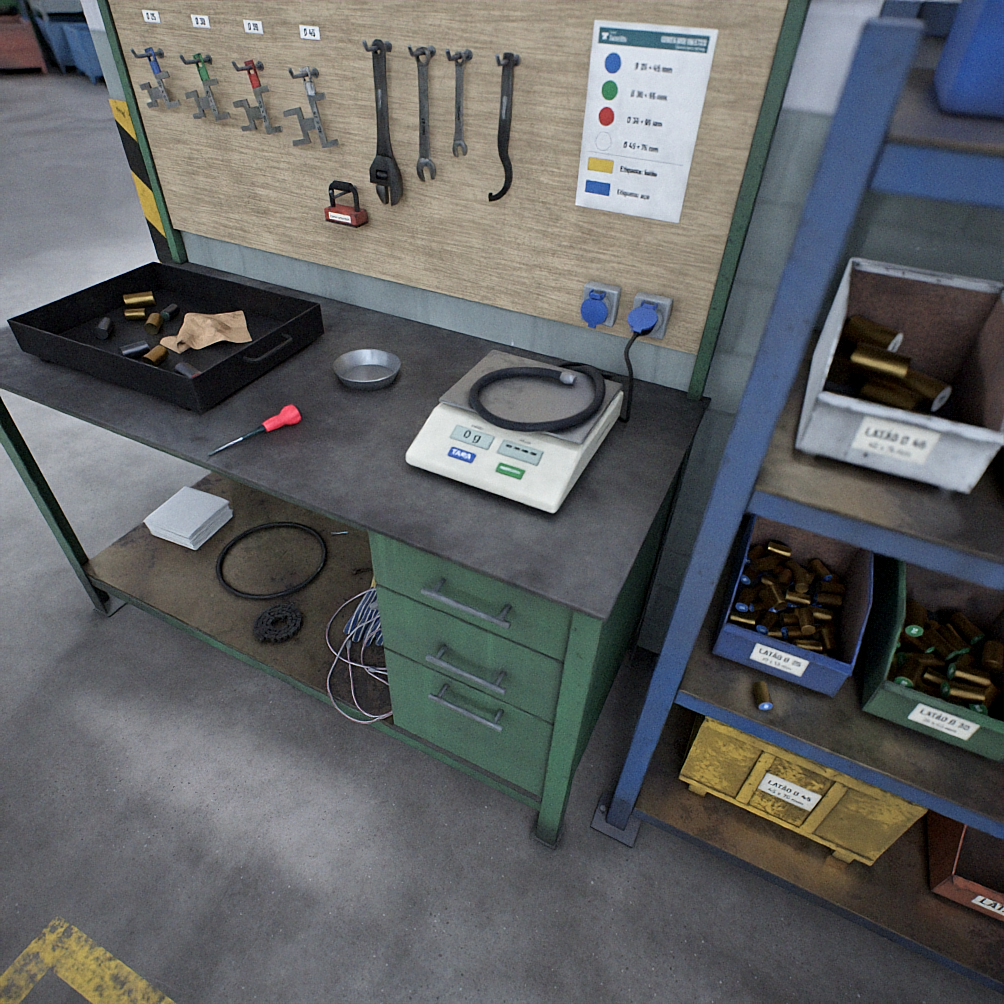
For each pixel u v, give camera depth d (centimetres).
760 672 122.0
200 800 161.8
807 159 110.3
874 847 135.1
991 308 98.4
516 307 149.1
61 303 149.8
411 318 167.7
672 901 148.1
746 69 104.8
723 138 111.7
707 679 120.4
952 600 129.0
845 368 103.5
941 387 97.4
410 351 154.4
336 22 129.8
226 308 164.8
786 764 132.3
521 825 159.7
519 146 127.8
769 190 115.4
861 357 95.8
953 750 111.2
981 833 146.5
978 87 65.2
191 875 148.9
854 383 105.6
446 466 115.1
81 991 131.9
